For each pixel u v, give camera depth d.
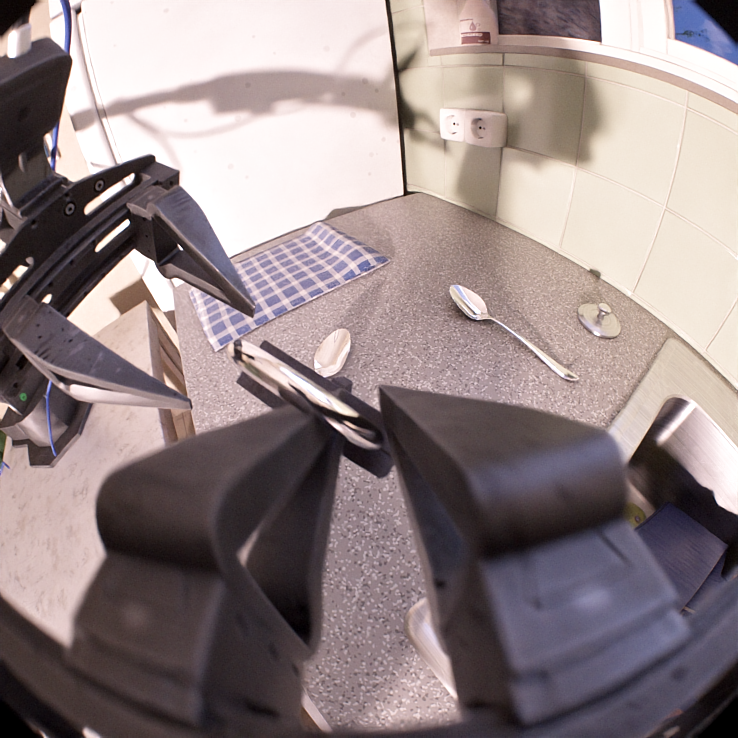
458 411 0.052
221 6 0.239
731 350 0.236
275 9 0.286
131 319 0.566
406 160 0.681
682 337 0.314
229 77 0.354
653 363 0.293
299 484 0.073
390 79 0.488
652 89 0.165
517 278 0.426
